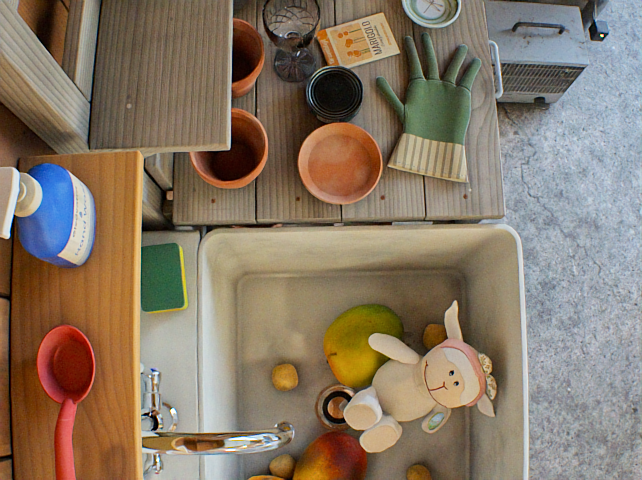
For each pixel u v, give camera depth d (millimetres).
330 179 1061
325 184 1060
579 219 1953
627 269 1927
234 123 1015
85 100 695
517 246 1069
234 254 1211
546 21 1722
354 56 1097
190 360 1041
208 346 1085
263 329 1357
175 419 1019
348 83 1061
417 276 1374
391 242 1150
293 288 1371
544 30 1717
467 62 1100
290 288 1371
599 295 1915
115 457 602
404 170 1066
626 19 2067
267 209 1060
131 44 723
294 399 1334
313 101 1055
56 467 552
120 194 643
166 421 968
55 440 558
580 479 1825
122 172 647
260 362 1347
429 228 1074
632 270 1926
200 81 714
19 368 615
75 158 649
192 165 972
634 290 1916
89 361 612
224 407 1193
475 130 1080
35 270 631
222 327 1208
